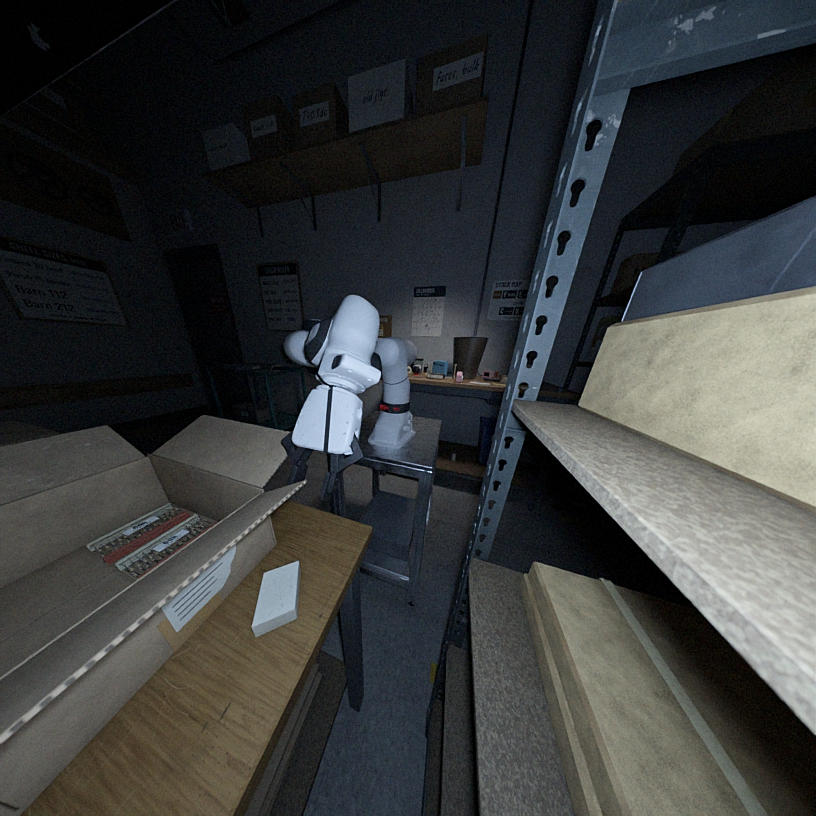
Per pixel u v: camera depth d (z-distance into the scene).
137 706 0.182
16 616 0.231
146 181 2.041
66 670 0.104
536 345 0.217
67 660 0.112
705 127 0.996
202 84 1.604
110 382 2.073
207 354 2.750
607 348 0.178
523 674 0.218
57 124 1.650
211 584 0.241
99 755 0.160
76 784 0.149
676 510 0.070
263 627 0.227
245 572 0.285
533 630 0.242
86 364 1.933
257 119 1.277
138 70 1.716
